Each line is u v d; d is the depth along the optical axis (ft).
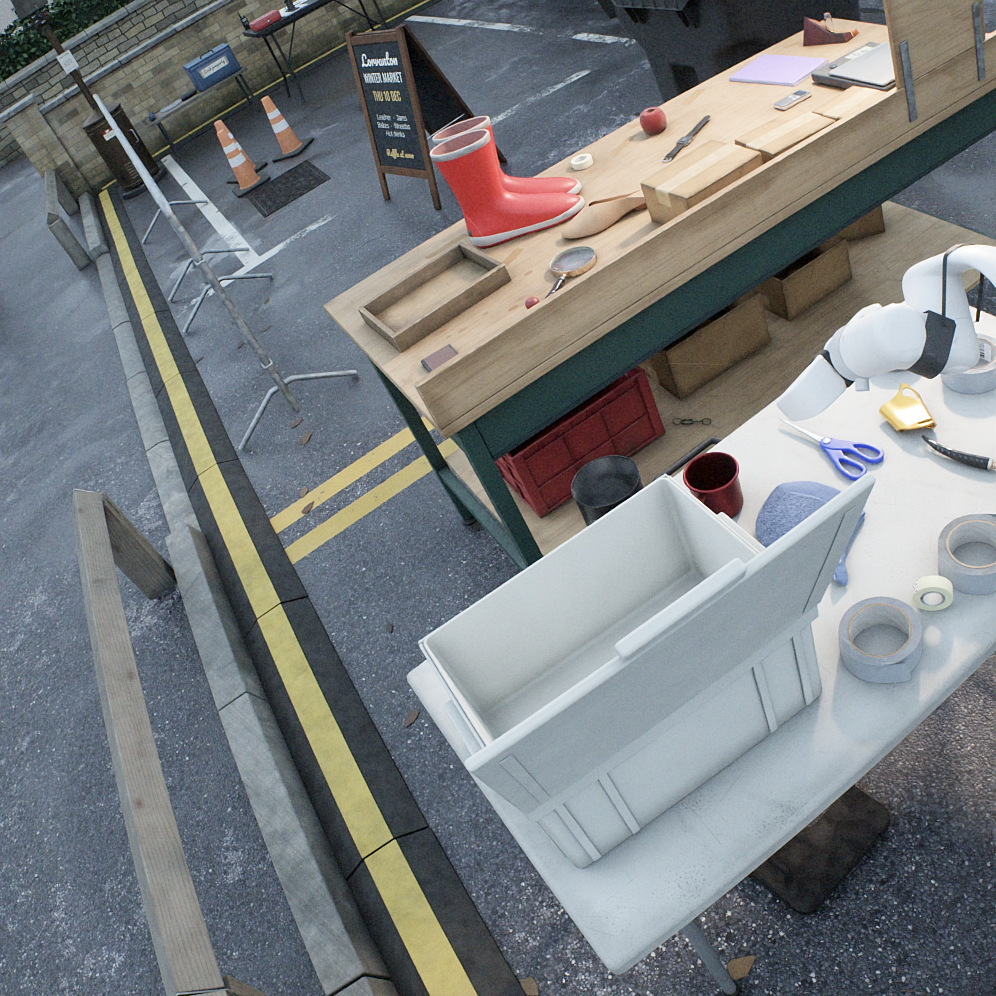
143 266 18.636
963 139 6.475
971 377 4.453
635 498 3.981
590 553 4.032
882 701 3.583
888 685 3.621
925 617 3.767
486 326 6.136
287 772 7.376
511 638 4.088
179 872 5.401
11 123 23.793
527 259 6.594
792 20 8.826
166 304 16.500
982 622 3.634
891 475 4.380
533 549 6.498
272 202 18.349
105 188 25.839
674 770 3.463
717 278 6.036
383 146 15.091
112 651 7.114
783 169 5.669
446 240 7.335
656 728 3.203
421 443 8.233
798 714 3.699
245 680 8.227
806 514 4.303
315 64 26.756
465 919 6.045
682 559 4.348
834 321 7.780
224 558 9.971
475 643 4.000
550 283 6.228
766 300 8.132
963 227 8.141
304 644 8.493
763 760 3.616
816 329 7.794
